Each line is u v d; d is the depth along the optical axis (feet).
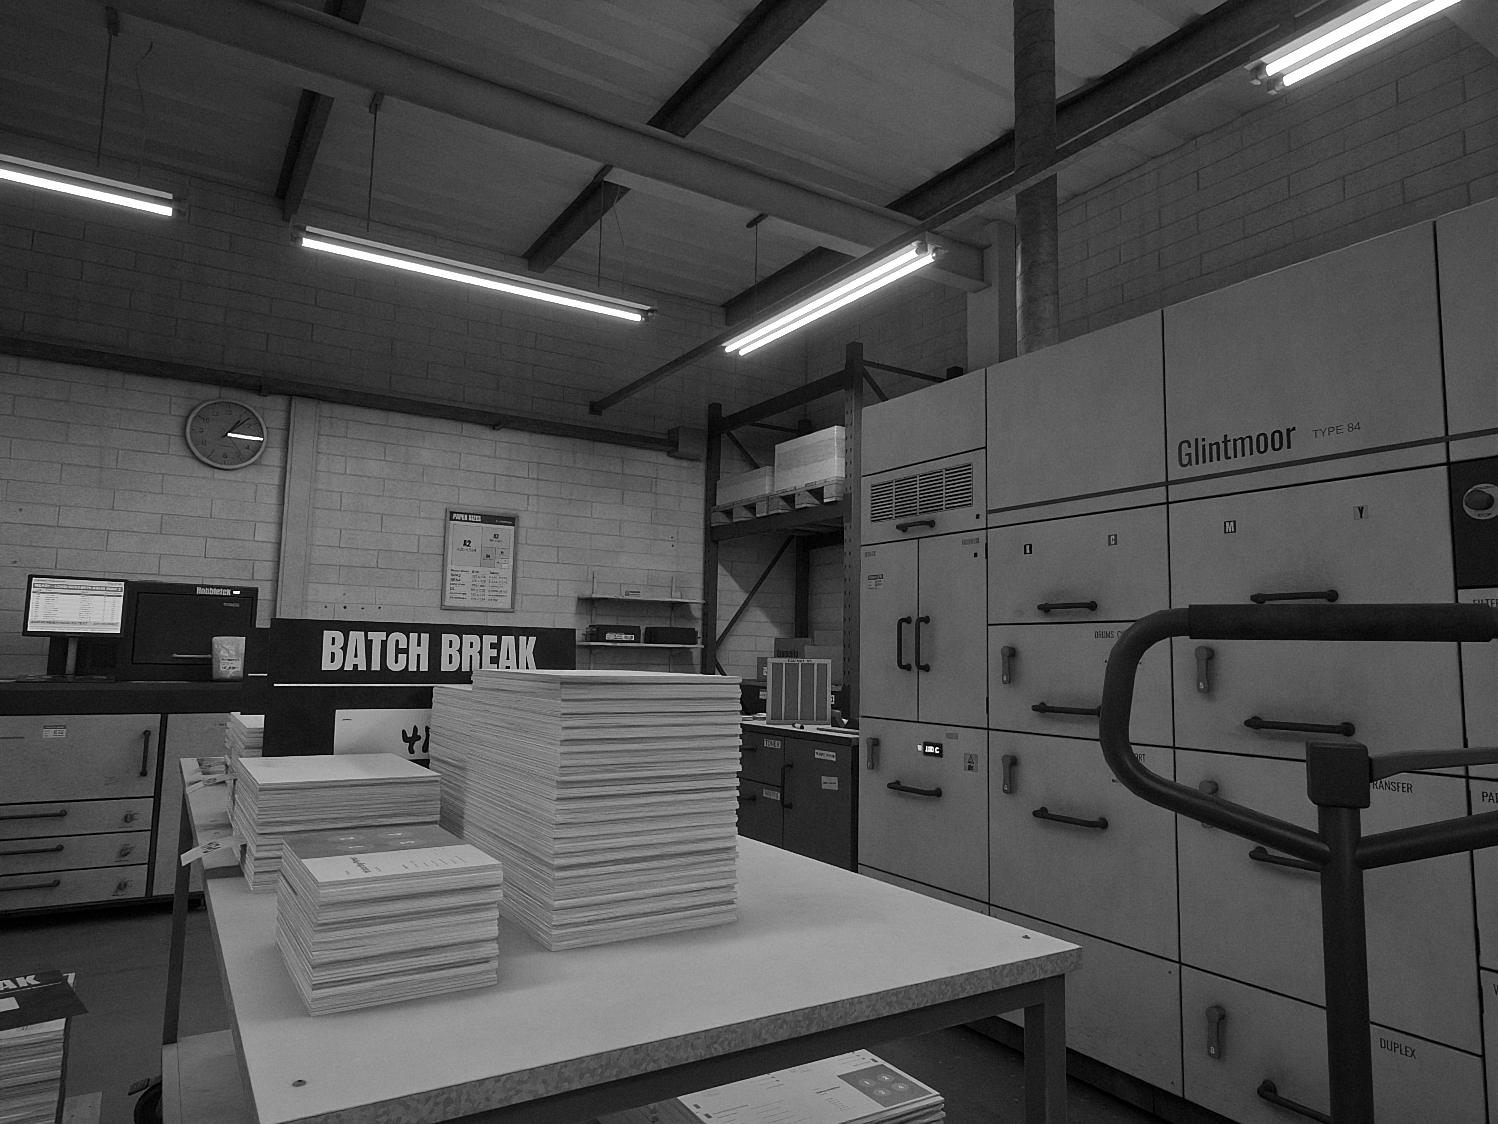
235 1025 2.400
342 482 18.478
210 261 17.559
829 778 11.666
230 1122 6.327
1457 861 6.058
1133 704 8.138
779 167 16.794
